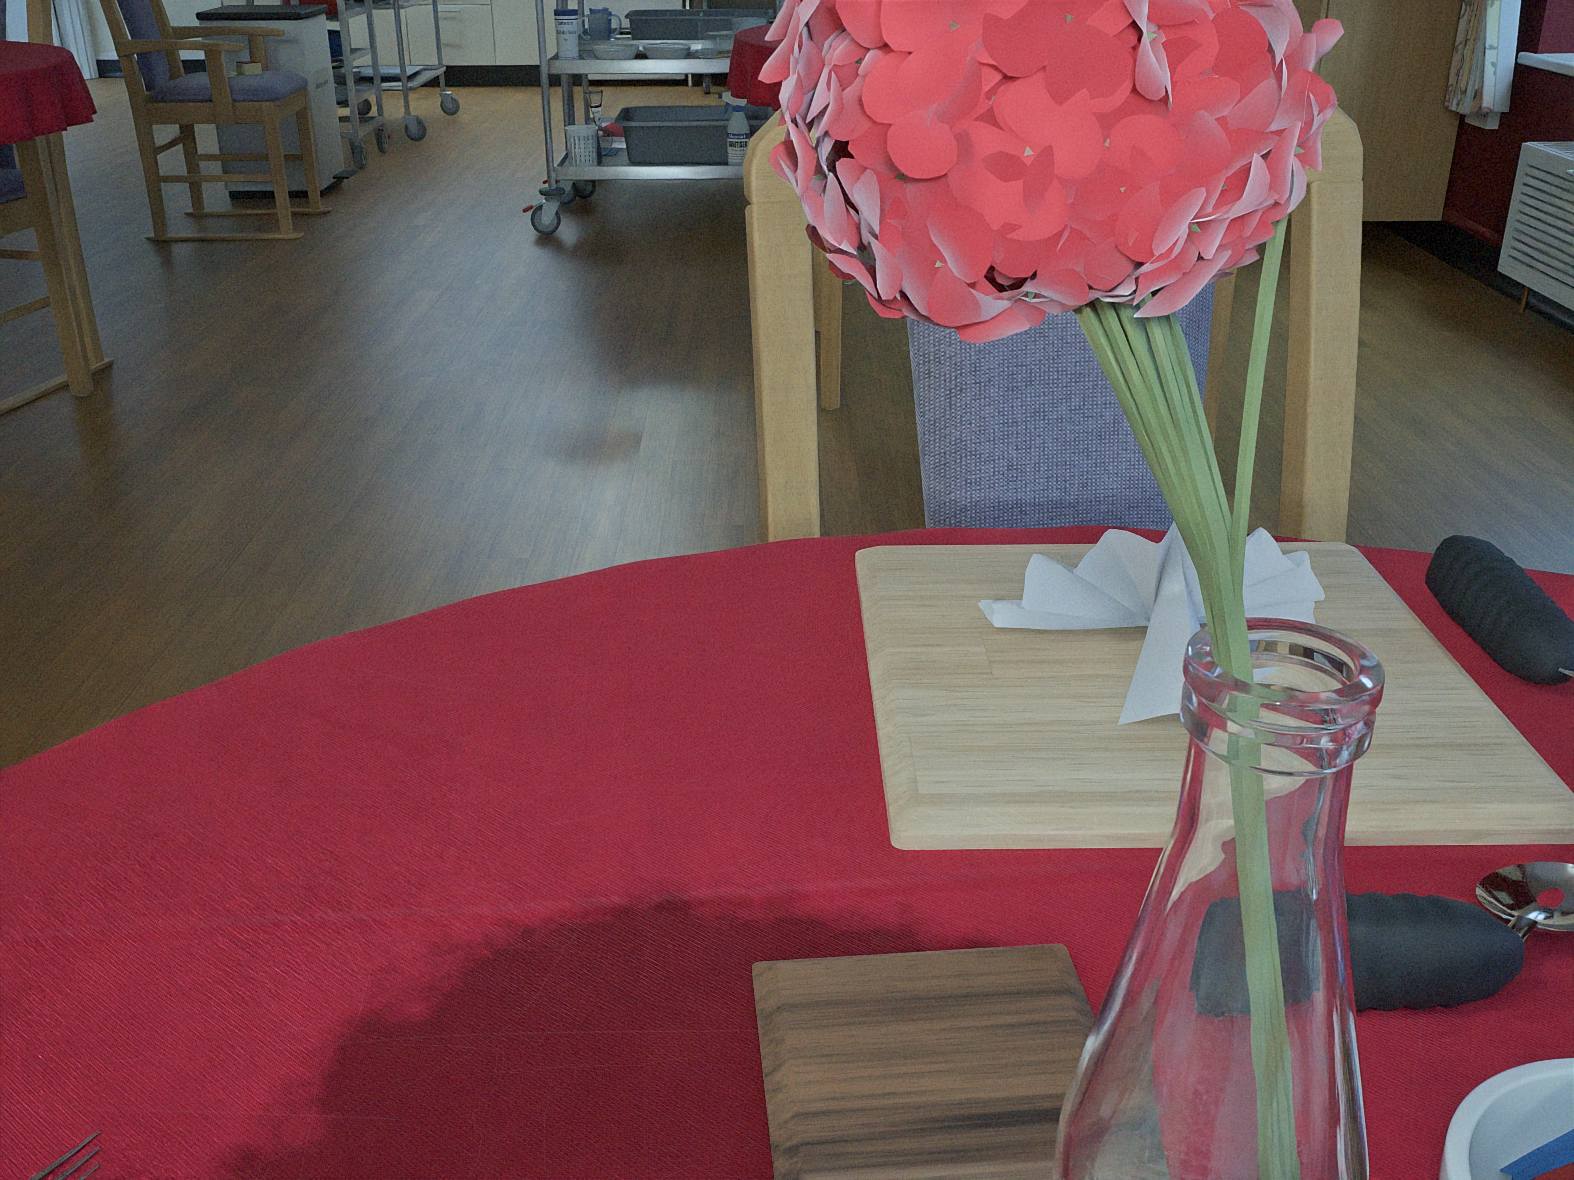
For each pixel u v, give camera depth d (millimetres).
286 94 4908
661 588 734
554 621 702
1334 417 1137
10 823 553
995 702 607
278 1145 412
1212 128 184
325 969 479
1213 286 1109
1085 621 665
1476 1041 447
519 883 519
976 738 582
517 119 7498
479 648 678
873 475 3002
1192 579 633
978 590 703
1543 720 616
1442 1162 349
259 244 4937
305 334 3955
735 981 472
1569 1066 371
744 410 3374
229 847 539
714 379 3584
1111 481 1107
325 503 2880
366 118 6511
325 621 2420
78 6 8910
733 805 562
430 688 645
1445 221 4683
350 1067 439
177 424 3302
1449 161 4628
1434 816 537
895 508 2844
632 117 5341
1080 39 176
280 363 3718
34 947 489
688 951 486
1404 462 3055
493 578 2567
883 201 197
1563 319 3988
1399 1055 442
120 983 473
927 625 670
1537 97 4137
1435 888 514
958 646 651
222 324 4047
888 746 583
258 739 607
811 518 1086
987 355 1071
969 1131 405
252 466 3063
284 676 654
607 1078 434
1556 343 3824
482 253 4807
